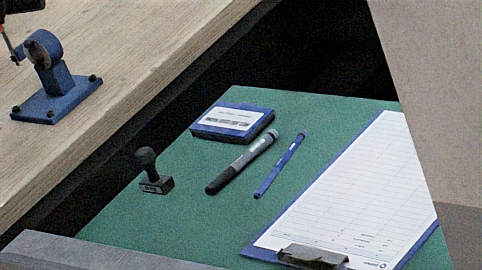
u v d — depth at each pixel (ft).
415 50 2.657
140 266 5.310
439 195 2.855
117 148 7.322
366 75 12.475
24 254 5.601
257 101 6.780
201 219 6.021
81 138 6.976
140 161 6.205
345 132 6.317
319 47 11.890
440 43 2.612
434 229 5.503
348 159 6.094
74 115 7.166
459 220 2.866
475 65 2.597
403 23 2.634
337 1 10.518
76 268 5.204
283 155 6.224
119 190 10.060
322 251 5.511
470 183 2.785
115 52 7.676
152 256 5.346
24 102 7.358
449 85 2.662
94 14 8.194
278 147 6.361
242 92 6.898
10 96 7.556
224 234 5.876
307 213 5.823
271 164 6.252
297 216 5.824
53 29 8.167
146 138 10.254
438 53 2.630
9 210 6.628
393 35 2.666
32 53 7.255
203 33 7.664
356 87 12.362
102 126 7.088
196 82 10.659
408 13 2.612
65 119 7.155
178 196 6.230
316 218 5.774
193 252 5.824
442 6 2.557
